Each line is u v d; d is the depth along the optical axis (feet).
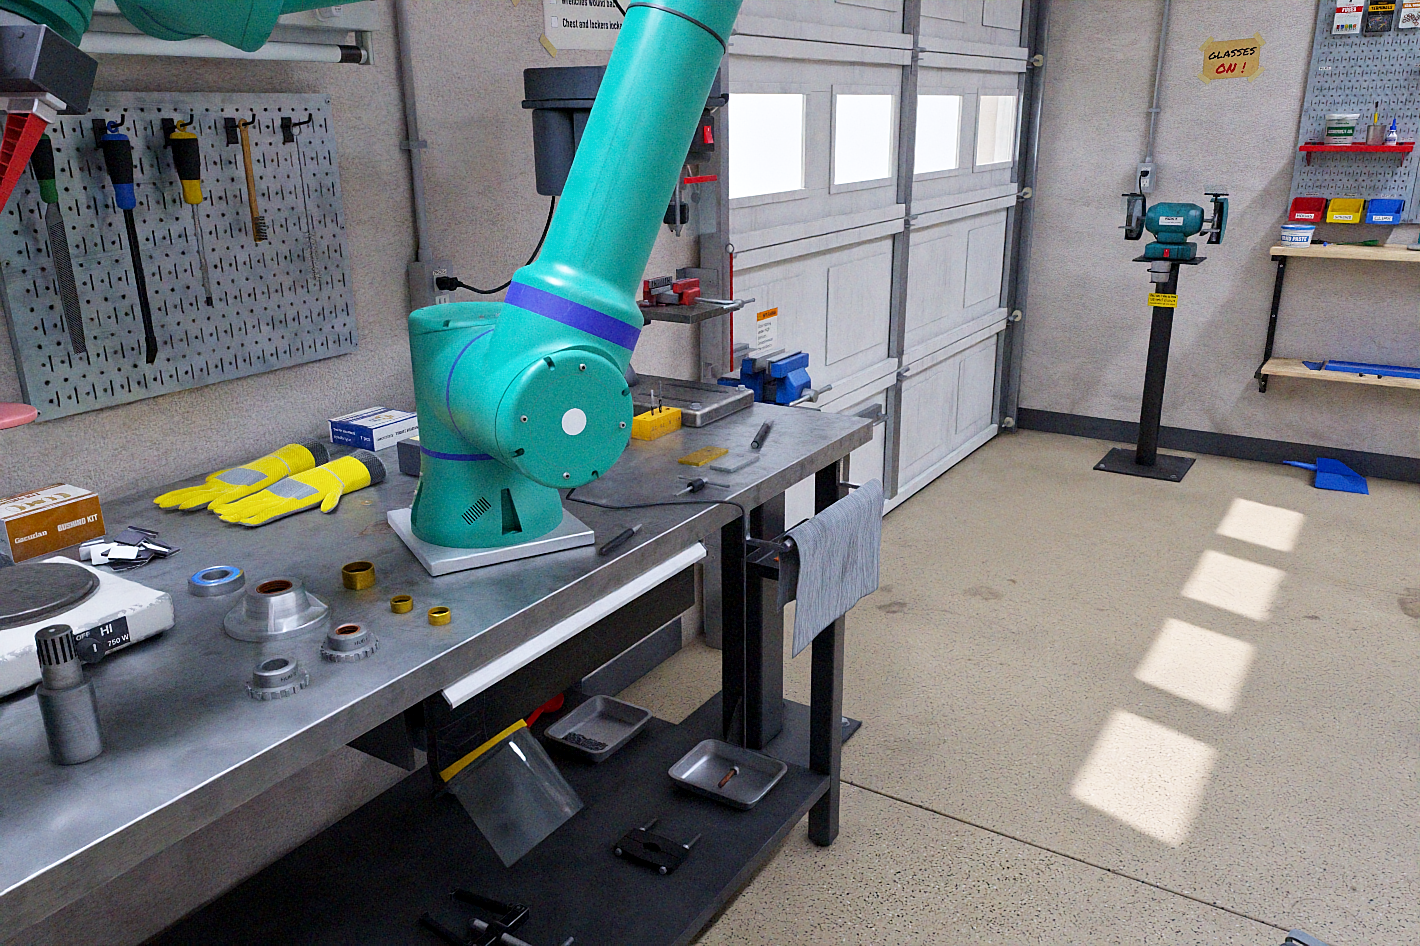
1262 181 14.562
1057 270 16.268
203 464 5.842
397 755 4.081
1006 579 11.717
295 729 3.386
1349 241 14.227
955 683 9.615
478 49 6.994
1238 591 11.381
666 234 9.026
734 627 8.373
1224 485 14.537
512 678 4.295
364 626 3.877
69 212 5.014
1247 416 15.429
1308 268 14.551
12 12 2.903
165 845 3.050
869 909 6.923
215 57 5.065
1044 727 8.925
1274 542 12.639
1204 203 14.995
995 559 12.237
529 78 6.650
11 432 5.017
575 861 6.467
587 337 3.962
